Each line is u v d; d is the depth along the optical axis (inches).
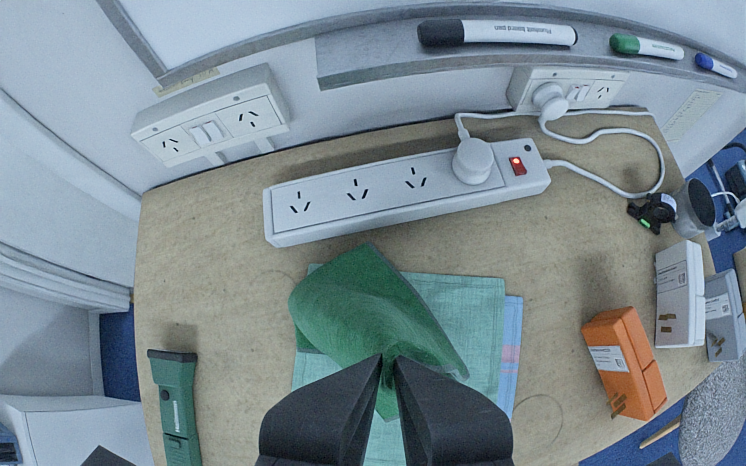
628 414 7.89
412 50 7.95
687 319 7.79
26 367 25.12
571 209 12.19
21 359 24.57
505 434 2.21
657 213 10.52
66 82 7.01
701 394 18.26
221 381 11.12
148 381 11.22
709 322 8.80
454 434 2.26
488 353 10.55
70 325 38.94
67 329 37.87
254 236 13.10
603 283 10.96
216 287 12.49
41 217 27.83
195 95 9.77
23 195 24.19
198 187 14.30
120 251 45.97
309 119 13.48
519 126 13.81
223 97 9.56
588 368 9.91
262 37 8.29
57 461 16.53
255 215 13.43
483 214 12.50
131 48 6.84
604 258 11.30
